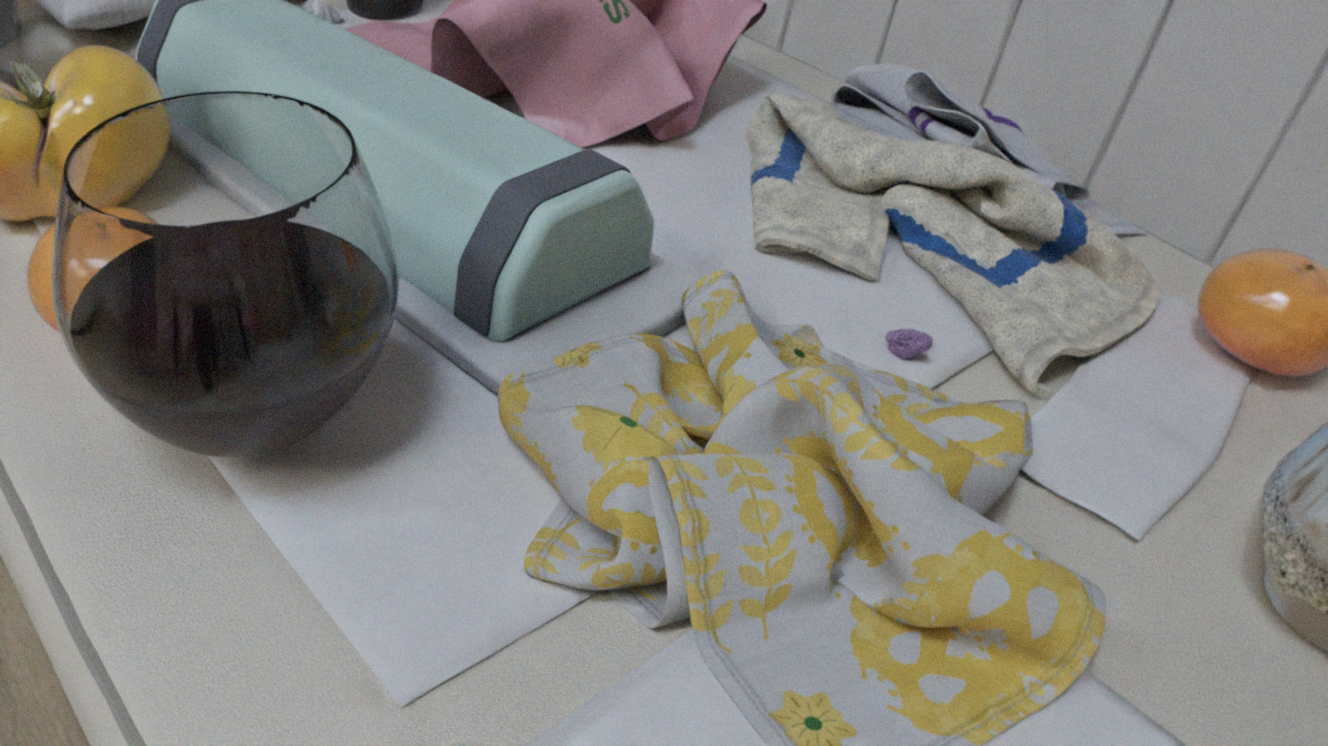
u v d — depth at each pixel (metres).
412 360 0.449
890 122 0.581
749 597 0.342
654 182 0.575
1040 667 0.323
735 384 0.394
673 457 0.348
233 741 0.313
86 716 0.340
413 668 0.332
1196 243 0.611
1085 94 0.634
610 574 0.340
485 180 0.431
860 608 0.351
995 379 0.459
